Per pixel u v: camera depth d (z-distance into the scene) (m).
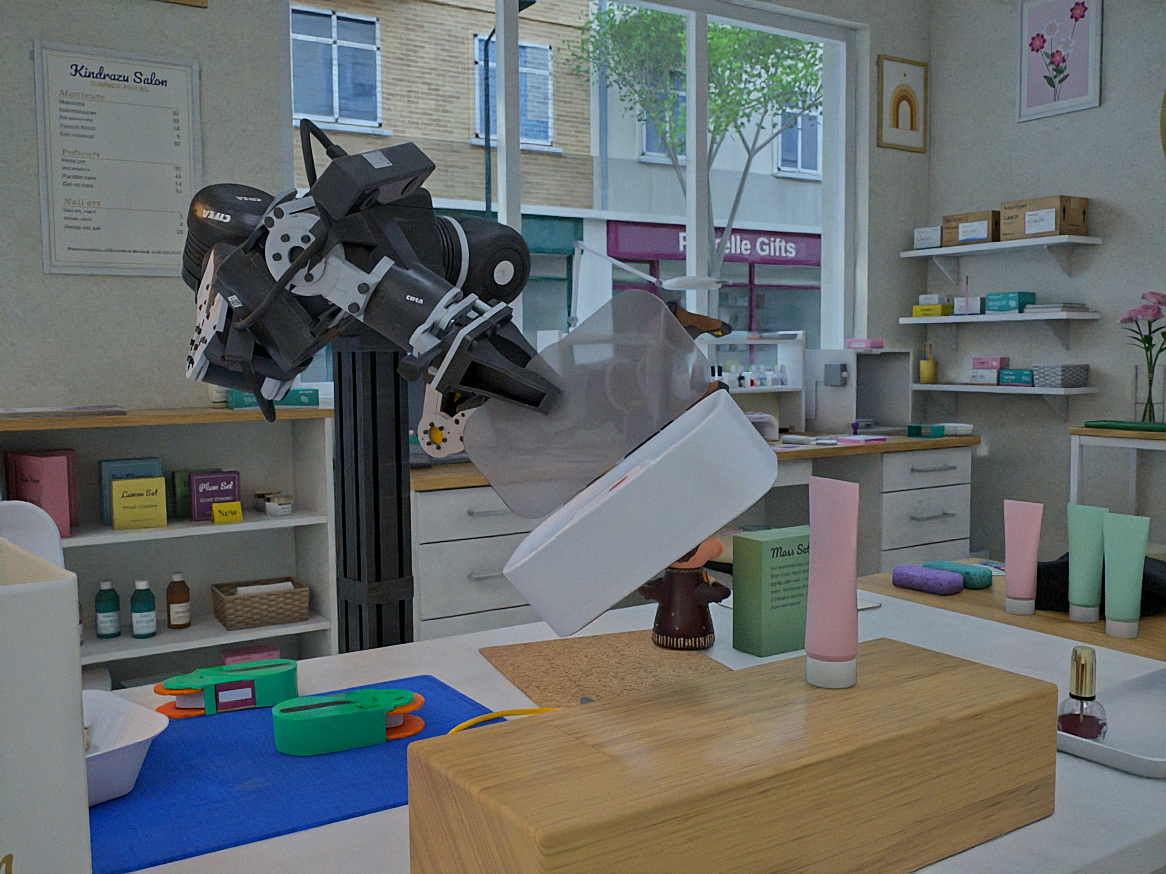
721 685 0.718
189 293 2.896
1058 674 1.033
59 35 2.689
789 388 3.887
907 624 1.227
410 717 0.907
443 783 0.579
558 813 0.521
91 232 2.746
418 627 2.681
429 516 2.659
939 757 0.649
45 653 0.434
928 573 1.431
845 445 3.395
